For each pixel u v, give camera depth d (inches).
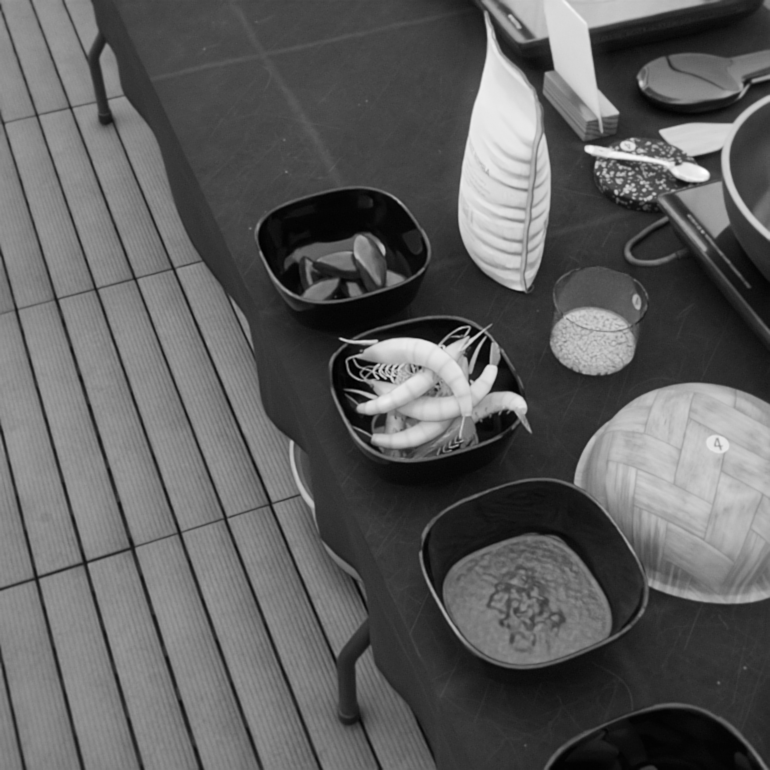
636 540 36.18
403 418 39.39
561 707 33.61
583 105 51.18
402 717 65.21
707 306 44.45
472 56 55.71
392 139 51.41
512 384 38.64
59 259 90.35
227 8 58.66
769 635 35.12
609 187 48.33
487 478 39.08
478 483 38.95
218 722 65.03
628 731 30.84
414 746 64.07
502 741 32.94
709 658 34.62
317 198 44.66
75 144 100.02
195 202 52.36
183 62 55.47
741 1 55.00
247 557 72.26
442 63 55.33
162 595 70.47
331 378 38.32
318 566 71.81
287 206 44.28
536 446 39.98
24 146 99.88
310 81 54.37
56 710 65.46
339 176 49.70
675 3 54.27
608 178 48.69
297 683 66.61
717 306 44.45
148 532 73.49
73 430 79.00
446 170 49.95
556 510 36.12
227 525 75.18
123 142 100.19
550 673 32.20
